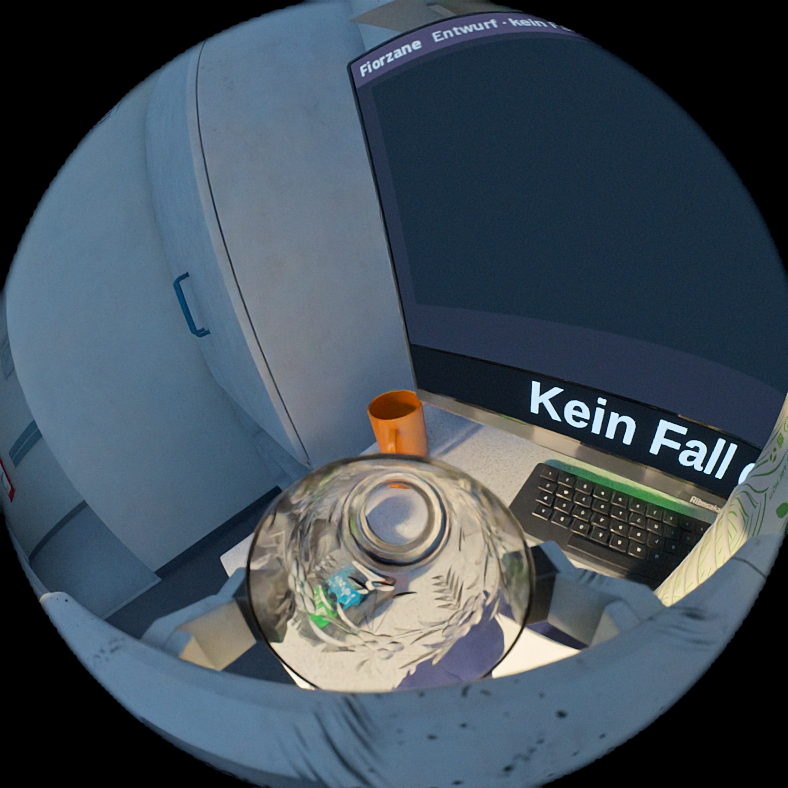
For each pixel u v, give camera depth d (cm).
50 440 65.3
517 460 44.3
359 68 13.8
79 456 77.2
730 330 8.7
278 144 37.0
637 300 12.4
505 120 11.6
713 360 10.2
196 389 111.2
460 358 24.0
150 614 91.6
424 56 10.9
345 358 60.2
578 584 5.7
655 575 22.3
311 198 44.9
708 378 10.8
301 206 44.2
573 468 40.3
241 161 34.4
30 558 88.5
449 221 18.2
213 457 123.3
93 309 71.8
